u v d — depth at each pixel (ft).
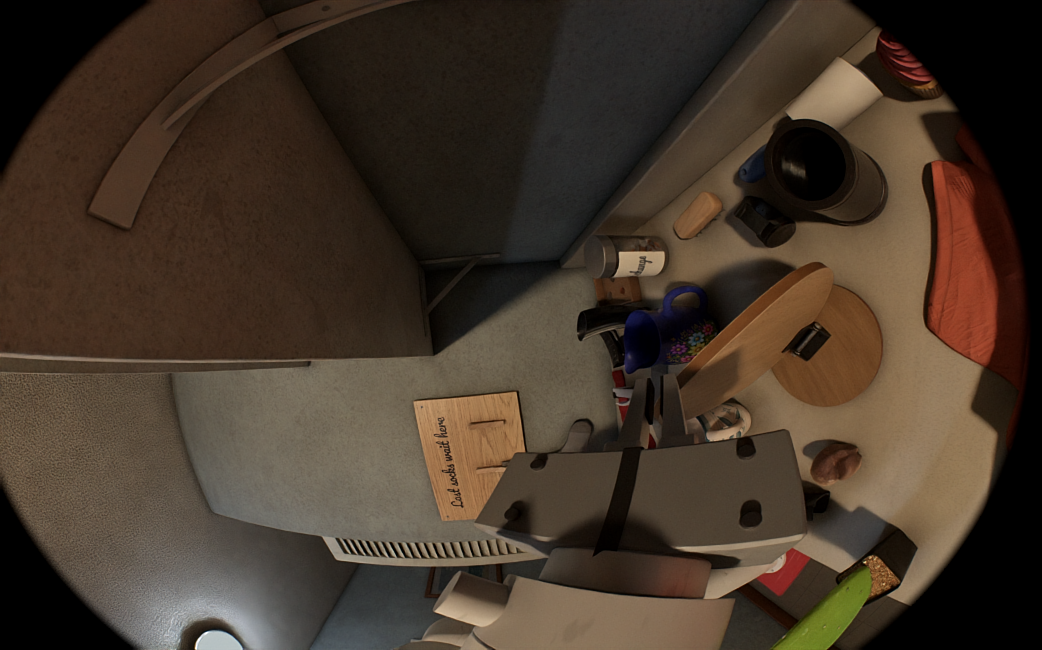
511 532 0.257
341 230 0.837
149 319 0.197
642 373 1.954
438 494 2.251
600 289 2.406
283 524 2.119
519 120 0.789
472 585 0.170
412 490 2.291
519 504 0.294
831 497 0.432
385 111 0.656
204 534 1.650
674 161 0.905
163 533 1.069
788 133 0.338
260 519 2.096
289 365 2.054
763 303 0.390
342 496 2.235
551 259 2.565
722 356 0.460
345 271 0.865
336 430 2.322
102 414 1.043
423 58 0.455
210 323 0.313
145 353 0.187
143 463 1.364
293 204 0.546
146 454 1.464
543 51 0.457
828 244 0.520
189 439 2.149
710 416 0.922
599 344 2.535
